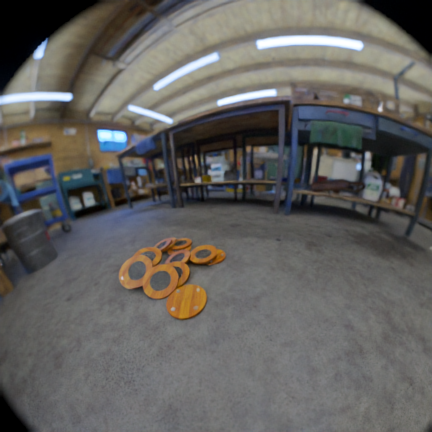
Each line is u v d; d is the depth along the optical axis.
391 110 0.429
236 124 0.998
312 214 1.015
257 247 0.507
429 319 0.114
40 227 0.330
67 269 0.357
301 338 0.192
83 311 0.214
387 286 0.253
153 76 1.103
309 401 0.102
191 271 0.381
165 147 1.083
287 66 0.953
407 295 0.202
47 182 0.968
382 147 0.593
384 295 0.230
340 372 0.125
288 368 0.151
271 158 1.987
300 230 0.669
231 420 0.094
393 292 0.229
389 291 0.236
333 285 0.298
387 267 0.326
